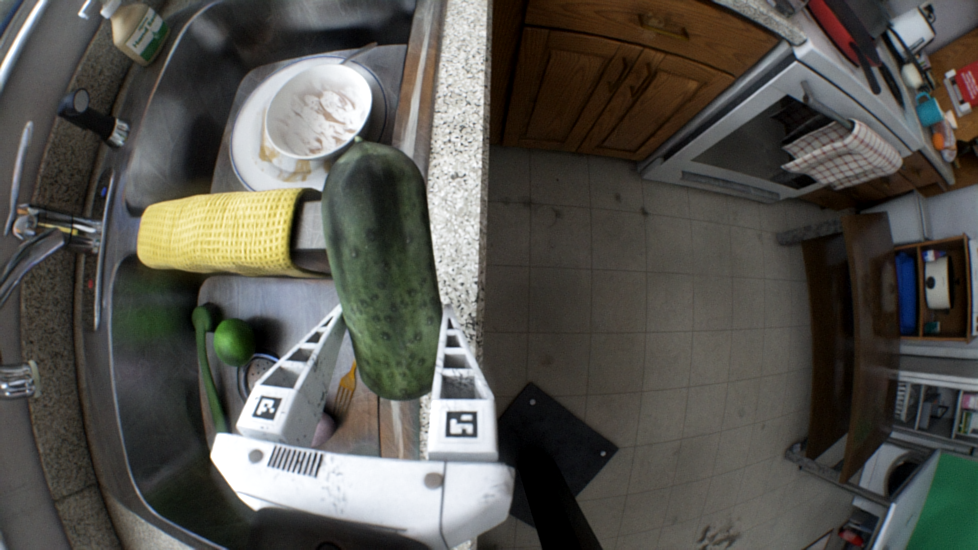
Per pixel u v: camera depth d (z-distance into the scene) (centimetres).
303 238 26.0
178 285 37.7
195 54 32.1
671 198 121.8
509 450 112.7
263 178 40.7
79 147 22.1
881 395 74.8
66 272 23.0
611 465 114.5
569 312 117.8
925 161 40.6
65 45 12.9
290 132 40.8
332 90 41.8
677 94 66.8
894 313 77.5
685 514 113.4
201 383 41.5
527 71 67.1
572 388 116.1
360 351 16.7
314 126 42.8
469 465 9.5
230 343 35.0
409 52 27.3
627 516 113.1
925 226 70.1
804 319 120.9
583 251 119.3
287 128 40.4
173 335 36.8
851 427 75.5
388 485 8.8
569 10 46.7
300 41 41.8
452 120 27.2
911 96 34.3
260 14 33.5
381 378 16.9
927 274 69.3
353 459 9.4
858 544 87.1
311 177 42.4
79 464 20.0
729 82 56.1
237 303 43.1
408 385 17.3
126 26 18.5
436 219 26.6
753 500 114.3
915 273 88.8
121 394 25.3
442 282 26.3
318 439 37.8
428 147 26.8
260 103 40.9
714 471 115.0
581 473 112.7
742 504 114.1
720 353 118.4
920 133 33.6
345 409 42.3
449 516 8.2
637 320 118.3
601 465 113.1
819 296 105.1
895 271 78.9
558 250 119.0
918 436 74.0
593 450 113.4
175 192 35.8
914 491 44.1
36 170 15.4
